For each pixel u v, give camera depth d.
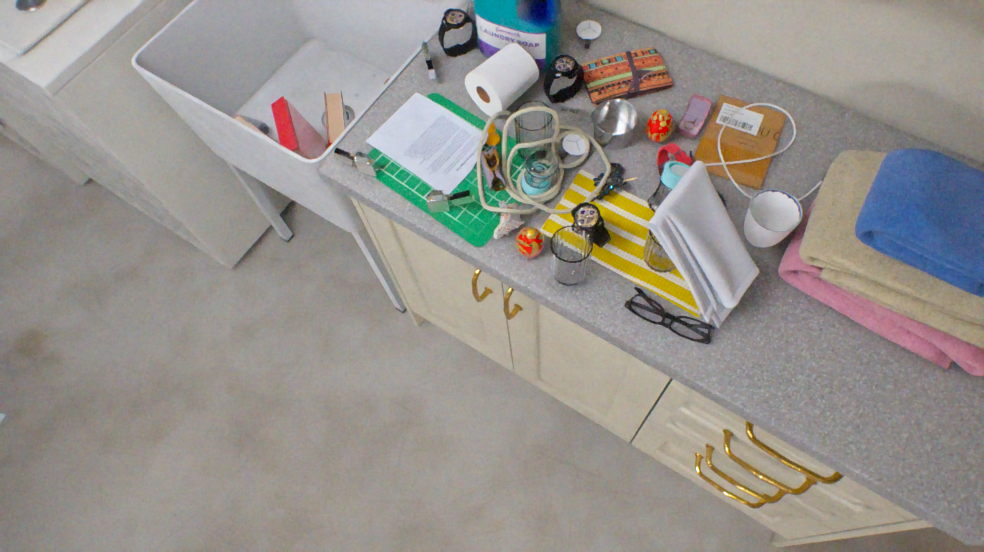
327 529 1.787
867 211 0.900
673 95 1.224
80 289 2.170
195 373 2.013
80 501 1.864
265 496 1.837
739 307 1.031
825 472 1.087
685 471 1.597
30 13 1.409
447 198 1.108
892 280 0.899
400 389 1.948
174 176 1.740
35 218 2.309
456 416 1.901
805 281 1.016
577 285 1.066
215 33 1.577
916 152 0.922
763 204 1.047
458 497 1.802
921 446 0.922
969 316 0.871
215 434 1.924
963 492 0.893
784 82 1.237
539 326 1.356
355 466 1.857
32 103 1.631
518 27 1.170
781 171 1.136
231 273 2.160
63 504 1.864
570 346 1.324
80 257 2.226
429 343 2.006
